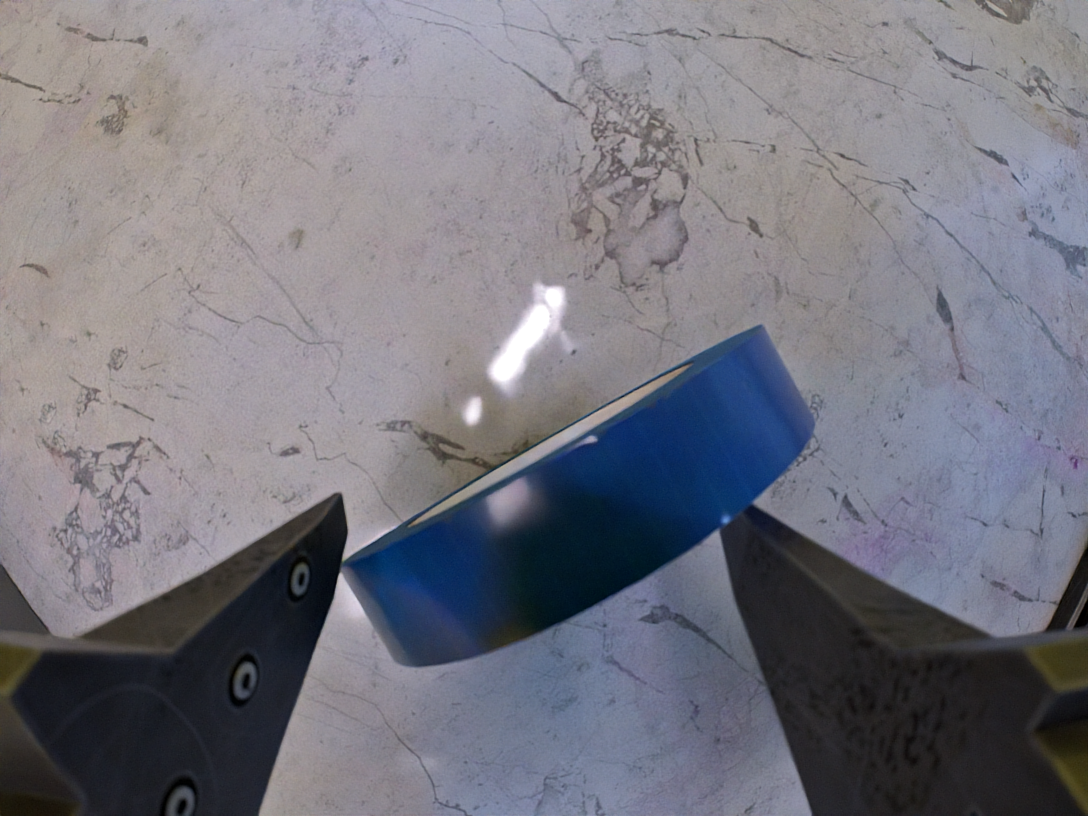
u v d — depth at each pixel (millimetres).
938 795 60
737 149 219
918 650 66
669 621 213
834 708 83
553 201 216
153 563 207
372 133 215
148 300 210
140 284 210
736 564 116
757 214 218
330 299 212
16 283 208
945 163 222
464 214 215
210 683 75
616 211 217
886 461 217
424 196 214
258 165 213
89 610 205
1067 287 222
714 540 214
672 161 218
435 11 217
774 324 217
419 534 101
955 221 221
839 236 219
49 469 206
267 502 209
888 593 84
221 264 211
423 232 214
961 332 220
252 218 212
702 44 220
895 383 218
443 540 99
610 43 219
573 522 95
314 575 107
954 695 59
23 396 207
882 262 219
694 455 99
